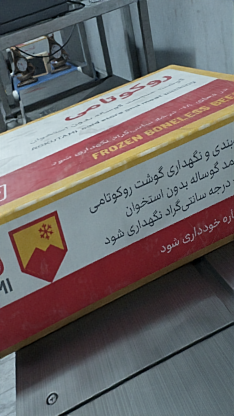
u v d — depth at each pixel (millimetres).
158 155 478
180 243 528
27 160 583
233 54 1145
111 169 464
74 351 482
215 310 470
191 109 552
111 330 492
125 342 469
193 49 1384
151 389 406
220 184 519
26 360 494
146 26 1319
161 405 388
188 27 1378
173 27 1500
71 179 465
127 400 404
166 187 495
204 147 494
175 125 515
